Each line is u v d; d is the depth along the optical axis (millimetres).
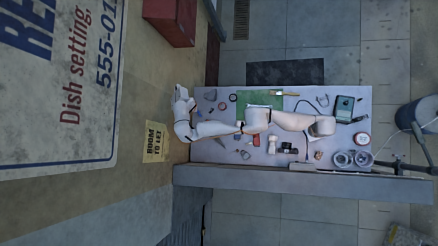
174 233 1695
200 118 1652
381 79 2161
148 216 1151
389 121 2125
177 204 1493
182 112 1108
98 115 799
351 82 2208
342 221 2145
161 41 1220
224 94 1630
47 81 615
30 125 576
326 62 2263
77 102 712
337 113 1428
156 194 1224
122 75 917
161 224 1292
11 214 542
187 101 1156
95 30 772
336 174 1247
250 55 2410
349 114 1415
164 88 1271
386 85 2149
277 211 2259
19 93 549
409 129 1914
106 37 823
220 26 2210
